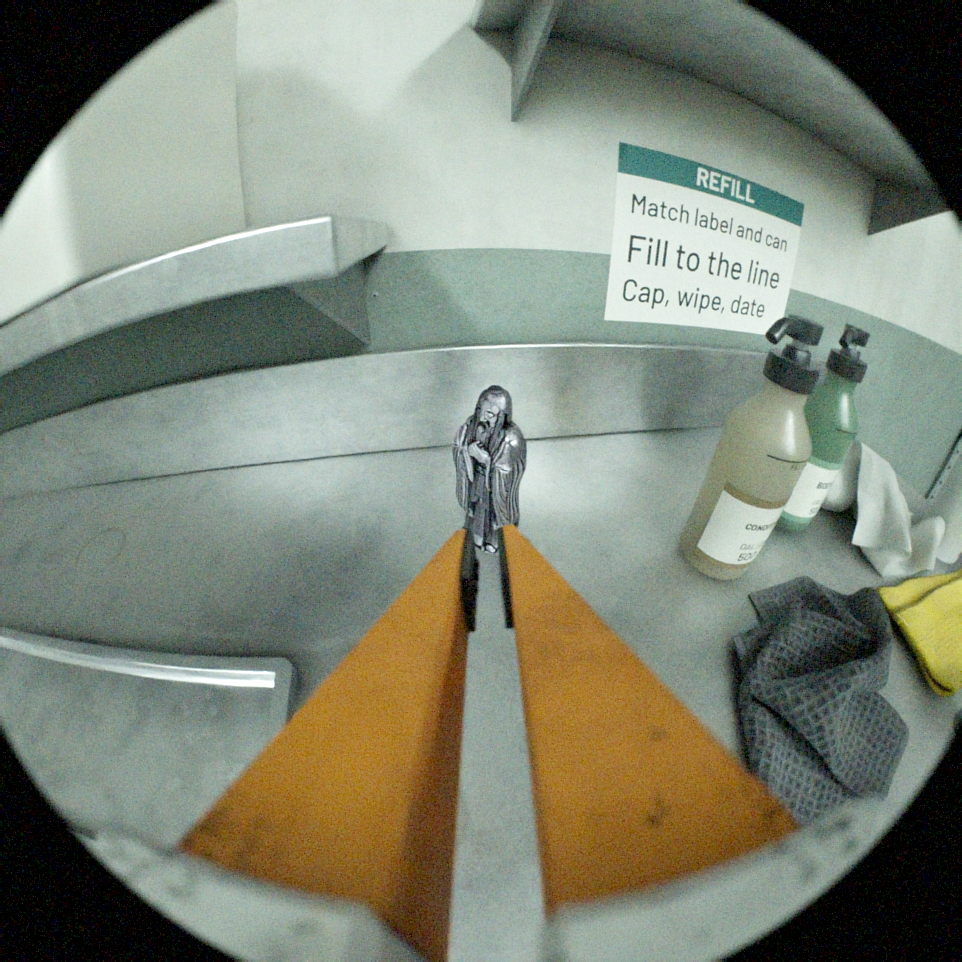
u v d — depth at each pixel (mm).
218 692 200
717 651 232
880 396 553
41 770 106
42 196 58
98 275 96
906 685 165
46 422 315
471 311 381
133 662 193
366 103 239
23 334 84
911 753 120
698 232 346
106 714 163
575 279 374
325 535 333
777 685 179
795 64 135
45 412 322
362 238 157
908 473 785
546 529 341
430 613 60
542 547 324
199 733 173
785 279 386
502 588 80
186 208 149
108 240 96
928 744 118
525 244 346
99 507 351
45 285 78
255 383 366
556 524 346
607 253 360
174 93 101
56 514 333
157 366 342
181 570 287
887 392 550
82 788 113
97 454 364
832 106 168
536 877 128
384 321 373
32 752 112
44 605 223
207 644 232
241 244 97
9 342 82
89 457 363
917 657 176
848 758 132
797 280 391
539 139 282
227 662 208
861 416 576
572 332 410
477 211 320
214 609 258
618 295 385
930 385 567
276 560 306
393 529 341
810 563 288
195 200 156
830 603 223
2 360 84
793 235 347
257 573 293
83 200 74
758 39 125
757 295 398
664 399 460
